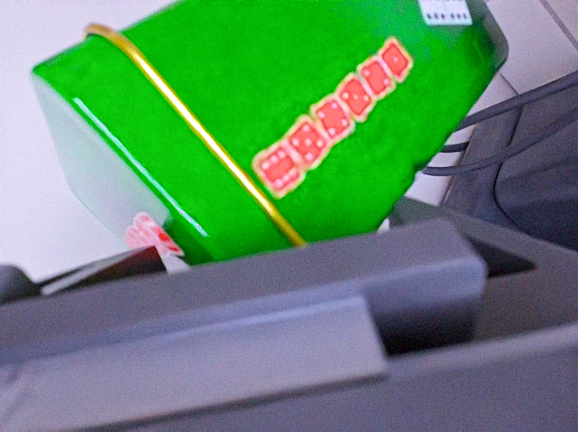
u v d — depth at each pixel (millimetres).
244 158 71
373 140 87
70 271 77
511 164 217
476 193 226
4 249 148
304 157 77
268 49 77
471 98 109
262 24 77
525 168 206
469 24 112
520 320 56
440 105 100
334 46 85
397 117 92
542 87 180
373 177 85
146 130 62
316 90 81
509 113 250
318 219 77
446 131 102
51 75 58
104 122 59
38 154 157
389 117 90
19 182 153
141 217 85
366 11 92
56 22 166
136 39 66
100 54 61
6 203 150
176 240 77
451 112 102
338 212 79
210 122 69
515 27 273
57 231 156
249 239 68
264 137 74
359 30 90
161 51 67
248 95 73
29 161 155
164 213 67
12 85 156
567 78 172
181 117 65
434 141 98
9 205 150
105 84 60
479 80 111
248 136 72
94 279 66
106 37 63
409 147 92
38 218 154
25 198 153
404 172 91
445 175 233
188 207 64
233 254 66
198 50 70
